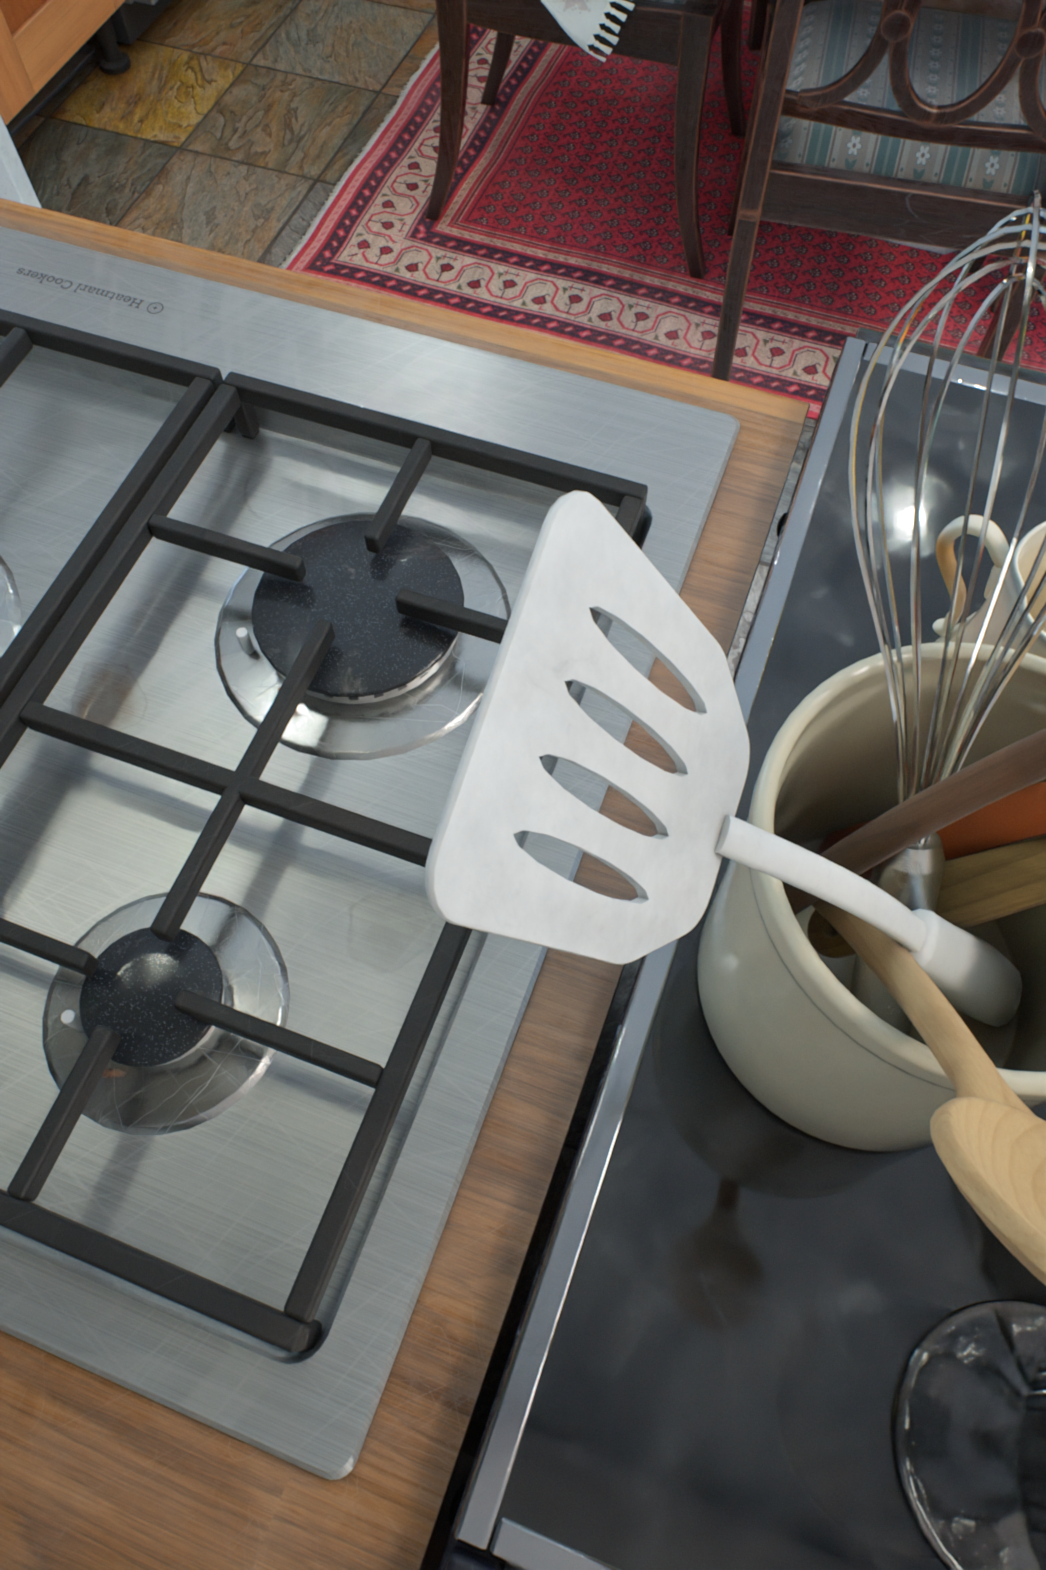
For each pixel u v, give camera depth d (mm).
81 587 520
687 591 536
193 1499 365
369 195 2075
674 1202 389
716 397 597
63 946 430
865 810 422
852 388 572
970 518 420
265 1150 434
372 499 587
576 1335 369
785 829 416
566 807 195
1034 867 332
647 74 2251
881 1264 379
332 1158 432
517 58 2280
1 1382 381
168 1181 428
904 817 292
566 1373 364
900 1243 382
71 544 575
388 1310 387
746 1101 405
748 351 1876
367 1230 401
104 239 661
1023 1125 221
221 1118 439
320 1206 424
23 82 1950
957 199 1397
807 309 1923
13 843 496
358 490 590
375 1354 381
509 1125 420
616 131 2162
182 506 586
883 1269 378
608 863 213
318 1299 375
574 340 1889
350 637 517
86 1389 380
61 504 587
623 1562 340
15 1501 365
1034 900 332
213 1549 358
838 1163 394
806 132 1427
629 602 200
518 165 2114
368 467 598
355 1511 363
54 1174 430
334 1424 371
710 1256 380
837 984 282
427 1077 446
